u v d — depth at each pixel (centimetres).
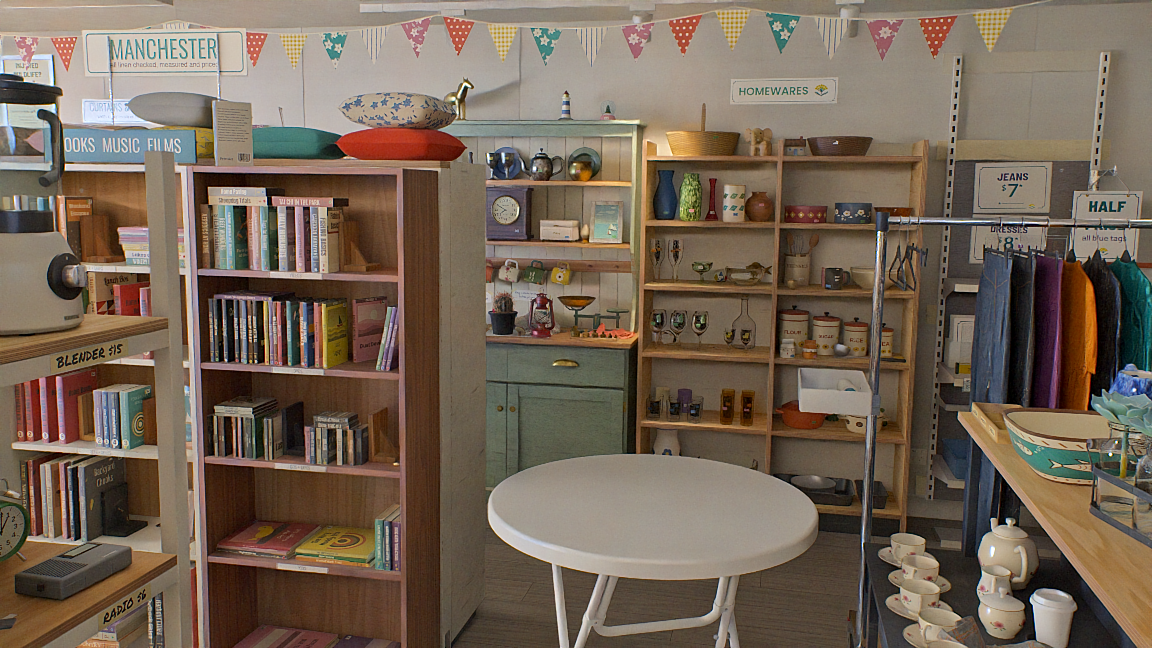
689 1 406.6
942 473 429.6
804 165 456.3
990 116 438.1
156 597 299.4
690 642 332.9
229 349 284.3
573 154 477.2
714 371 478.0
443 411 302.2
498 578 385.0
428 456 291.3
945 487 460.4
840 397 274.8
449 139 320.5
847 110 451.0
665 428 460.3
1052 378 258.6
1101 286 264.7
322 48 503.6
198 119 324.5
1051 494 182.4
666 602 364.8
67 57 465.0
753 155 440.6
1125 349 267.7
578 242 471.1
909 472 465.6
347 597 313.9
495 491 267.3
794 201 459.4
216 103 276.2
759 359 437.5
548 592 372.3
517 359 457.6
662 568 219.0
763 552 225.8
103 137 297.8
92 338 145.0
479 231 331.1
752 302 469.6
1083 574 147.7
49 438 301.5
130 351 153.4
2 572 159.9
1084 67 425.9
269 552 290.5
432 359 291.1
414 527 282.3
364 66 499.8
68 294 144.6
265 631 315.0
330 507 311.2
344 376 274.4
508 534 239.6
